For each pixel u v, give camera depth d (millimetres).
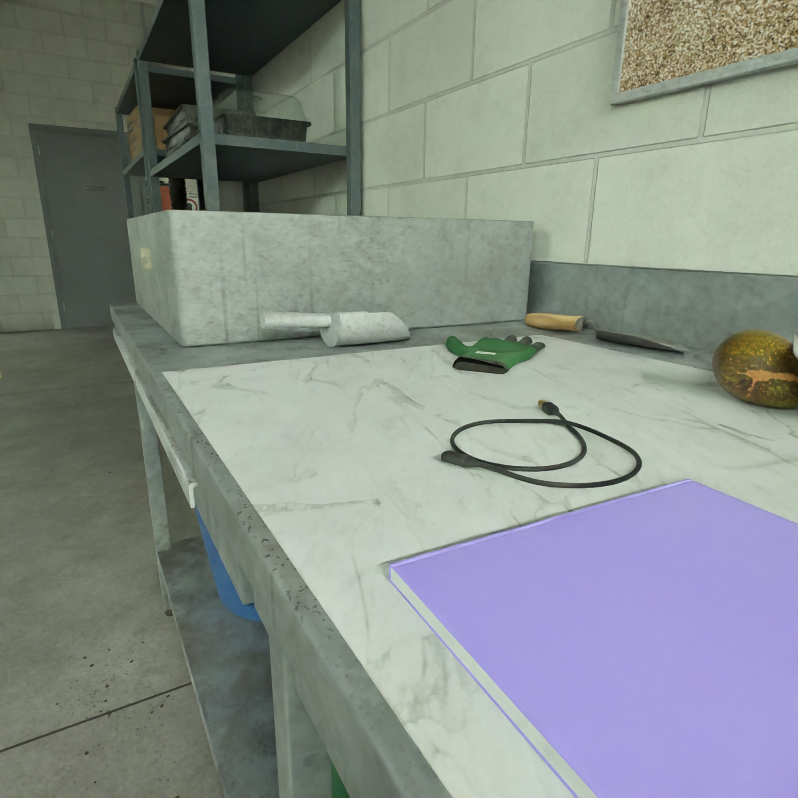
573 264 1074
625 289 978
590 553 284
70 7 5716
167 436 611
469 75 1321
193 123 2070
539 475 402
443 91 1415
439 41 1402
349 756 215
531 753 185
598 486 382
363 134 1808
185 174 2430
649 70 911
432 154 1492
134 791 1102
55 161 5993
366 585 273
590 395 610
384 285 983
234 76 2941
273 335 906
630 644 220
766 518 322
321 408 553
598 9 996
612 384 657
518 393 614
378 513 344
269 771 910
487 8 1239
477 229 1050
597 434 478
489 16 1236
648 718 186
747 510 331
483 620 233
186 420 515
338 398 587
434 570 268
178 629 1239
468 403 575
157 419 669
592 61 1021
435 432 488
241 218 834
